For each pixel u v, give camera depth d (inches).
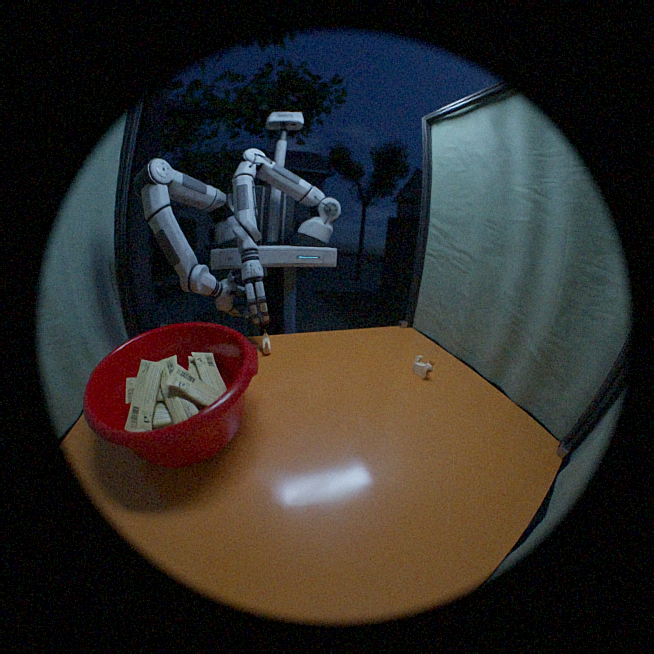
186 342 17.92
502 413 15.55
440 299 29.92
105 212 11.01
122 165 10.27
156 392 10.76
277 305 44.22
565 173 6.77
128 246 33.26
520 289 16.40
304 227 31.85
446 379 21.75
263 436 13.54
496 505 6.93
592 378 7.54
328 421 15.76
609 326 6.19
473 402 17.73
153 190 11.62
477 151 16.02
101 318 13.38
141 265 38.12
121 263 16.04
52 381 5.27
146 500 5.51
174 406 11.19
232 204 25.74
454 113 15.76
